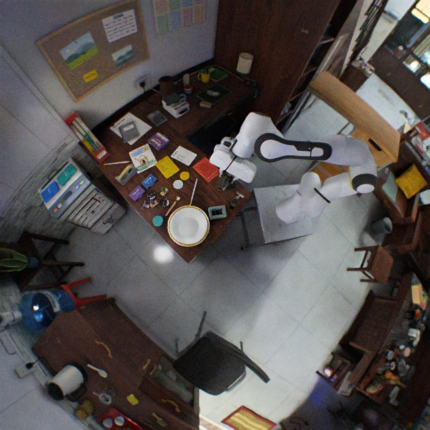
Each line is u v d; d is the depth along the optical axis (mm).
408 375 1171
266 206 1211
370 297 1779
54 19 394
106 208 1416
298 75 1069
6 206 826
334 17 745
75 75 701
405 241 1628
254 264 1802
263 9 773
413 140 1555
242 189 1160
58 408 549
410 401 996
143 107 1256
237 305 1693
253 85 1428
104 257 1670
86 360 770
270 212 1204
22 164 788
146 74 1097
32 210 1068
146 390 832
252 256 1819
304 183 884
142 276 1671
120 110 1177
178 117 1254
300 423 1371
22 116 608
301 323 1696
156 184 1115
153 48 940
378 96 2980
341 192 711
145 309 1599
